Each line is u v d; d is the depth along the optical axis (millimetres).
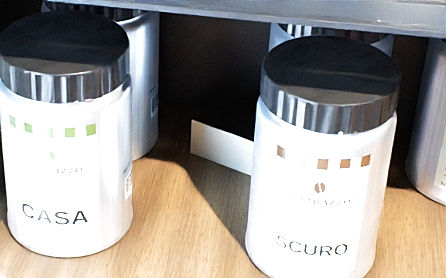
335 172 633
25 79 637
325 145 624
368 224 672
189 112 868
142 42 754
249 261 712
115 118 666
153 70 782
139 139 800
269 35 828
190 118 860
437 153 754
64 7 731
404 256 721
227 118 862
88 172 673
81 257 712
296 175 641
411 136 790
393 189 785
